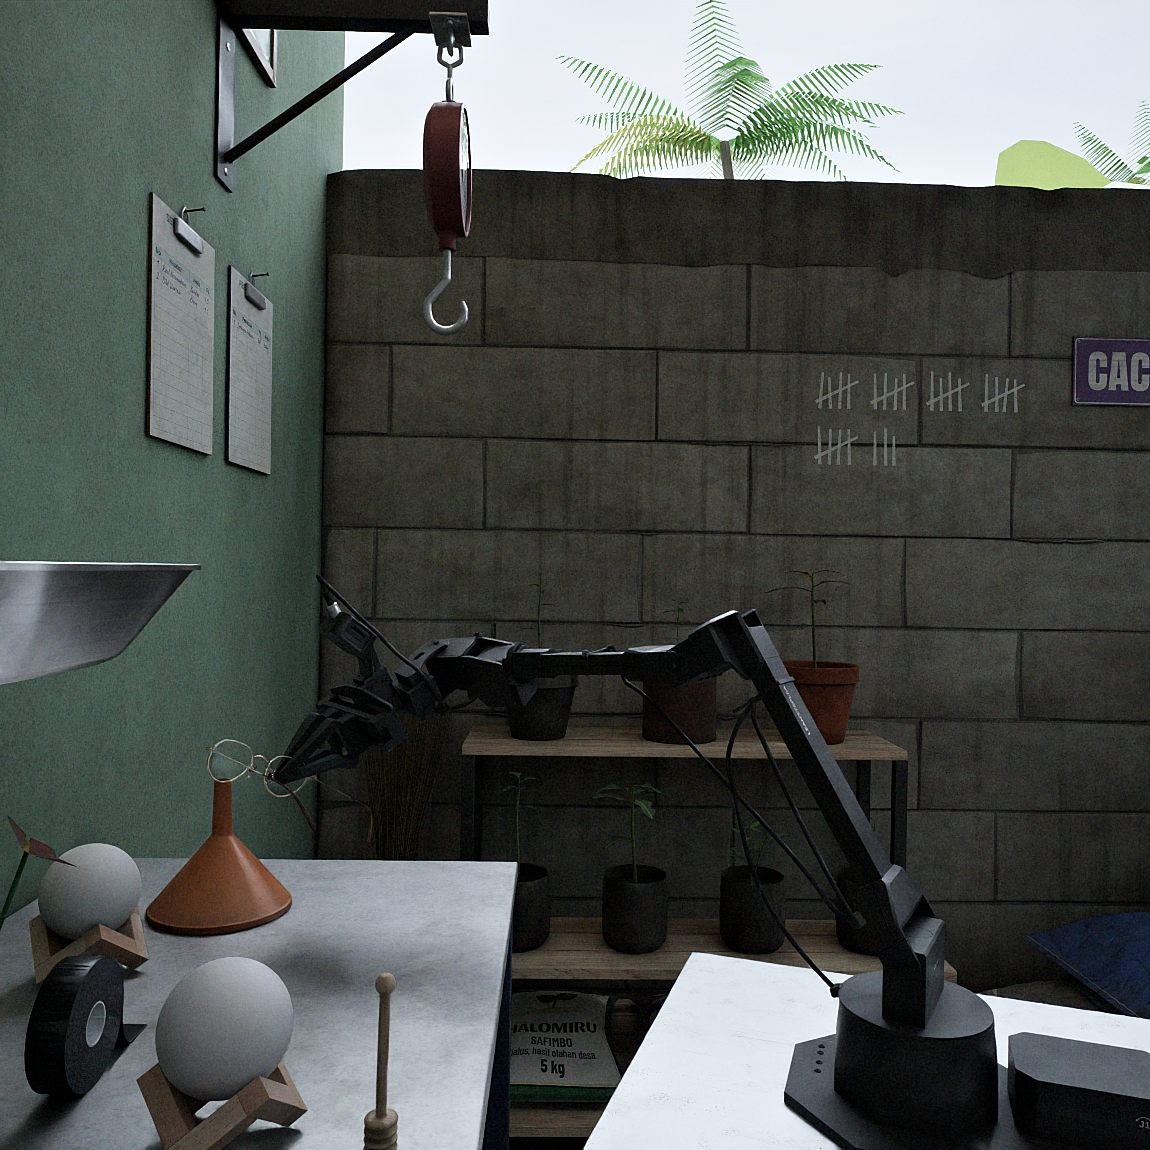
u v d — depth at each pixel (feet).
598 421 7.198
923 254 7.248
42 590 1.469
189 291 4.512
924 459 7.247
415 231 7.171
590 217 7.199
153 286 4.113
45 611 1.513
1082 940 6.375
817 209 7.231
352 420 7.160
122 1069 2.171
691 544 7.215
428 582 7.174
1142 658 7.278
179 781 4.536
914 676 7.246
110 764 3.832
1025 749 7.261
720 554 7.219
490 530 7.191
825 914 7.224
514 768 7.179
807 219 7.229
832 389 7.236
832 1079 2.658
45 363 3.296
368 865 3.685
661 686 6.420
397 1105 2.045
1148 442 7.280
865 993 2.665
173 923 2.981
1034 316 7.265
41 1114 1.989
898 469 7.243
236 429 5.195
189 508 4.609
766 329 7.227
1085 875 7.262
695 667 2.801
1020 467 7.265
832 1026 3.031
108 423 3.765
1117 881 7.268
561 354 7.194
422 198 7.172
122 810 3.944
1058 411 7.267
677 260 7.205
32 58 3.181
